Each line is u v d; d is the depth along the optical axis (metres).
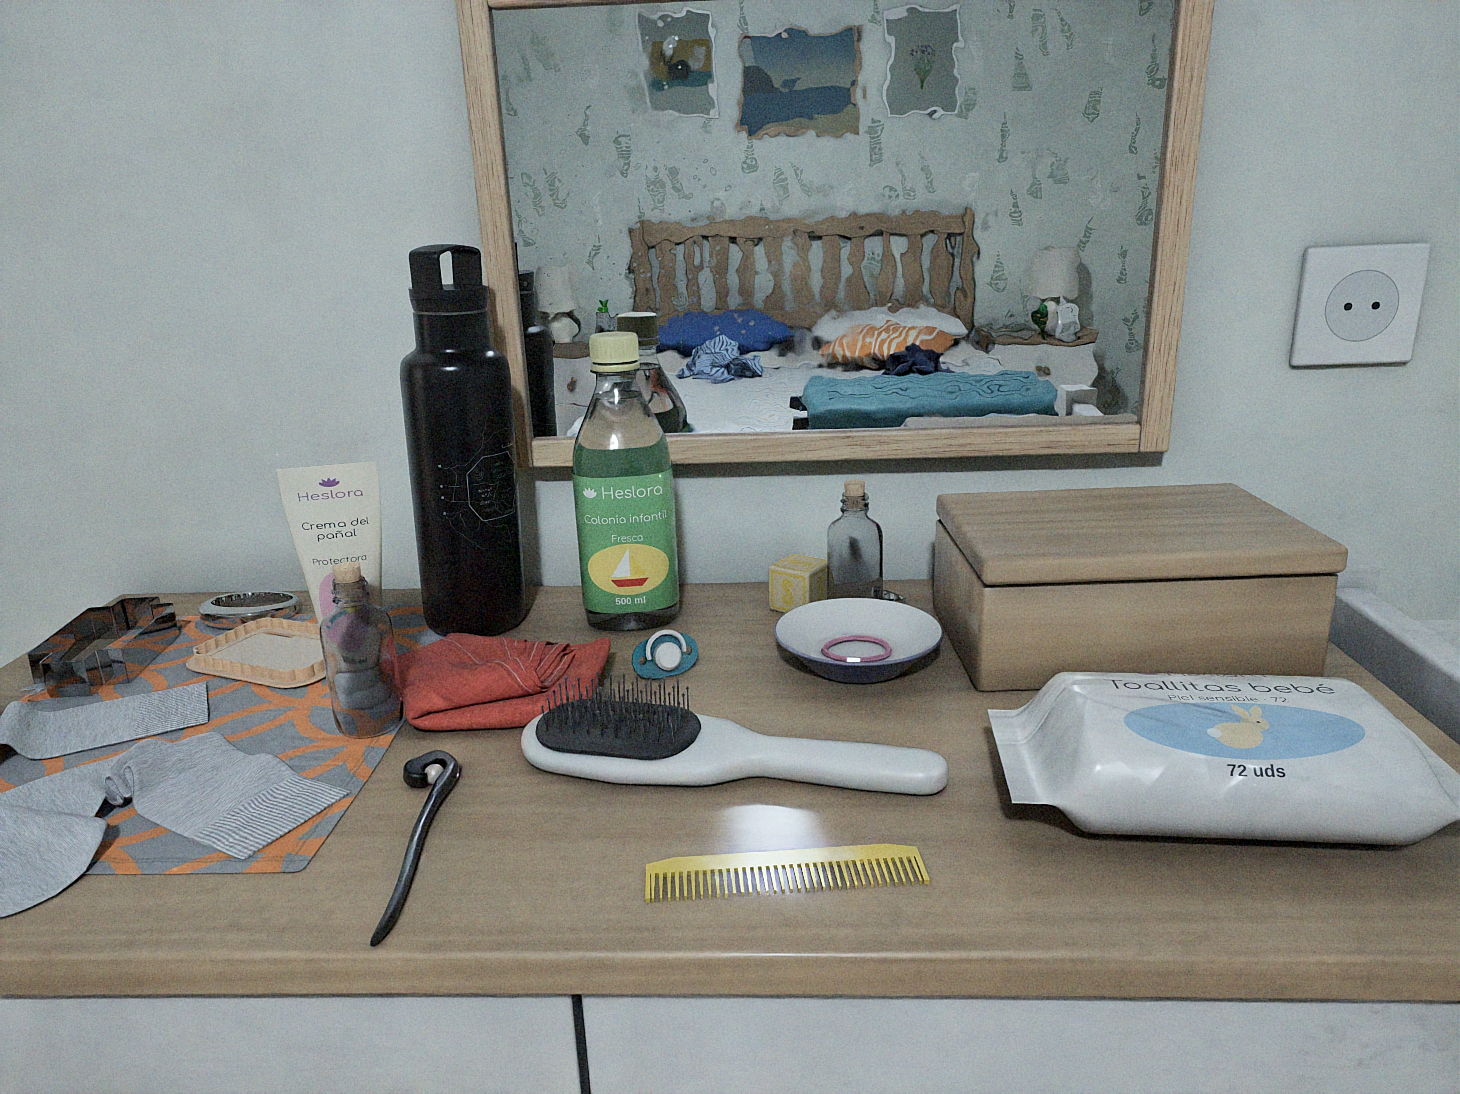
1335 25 0.715
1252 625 0.632
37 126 0.775
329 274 0.798
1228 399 0.796
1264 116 0.734
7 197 0.792
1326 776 0.459
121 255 0.801
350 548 0.634
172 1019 0.470
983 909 0.453
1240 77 0.728
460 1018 0.463
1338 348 0.773
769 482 0.833
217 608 0.787
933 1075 0.460
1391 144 0.736
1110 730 0.482
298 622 0.763
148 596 0.864
